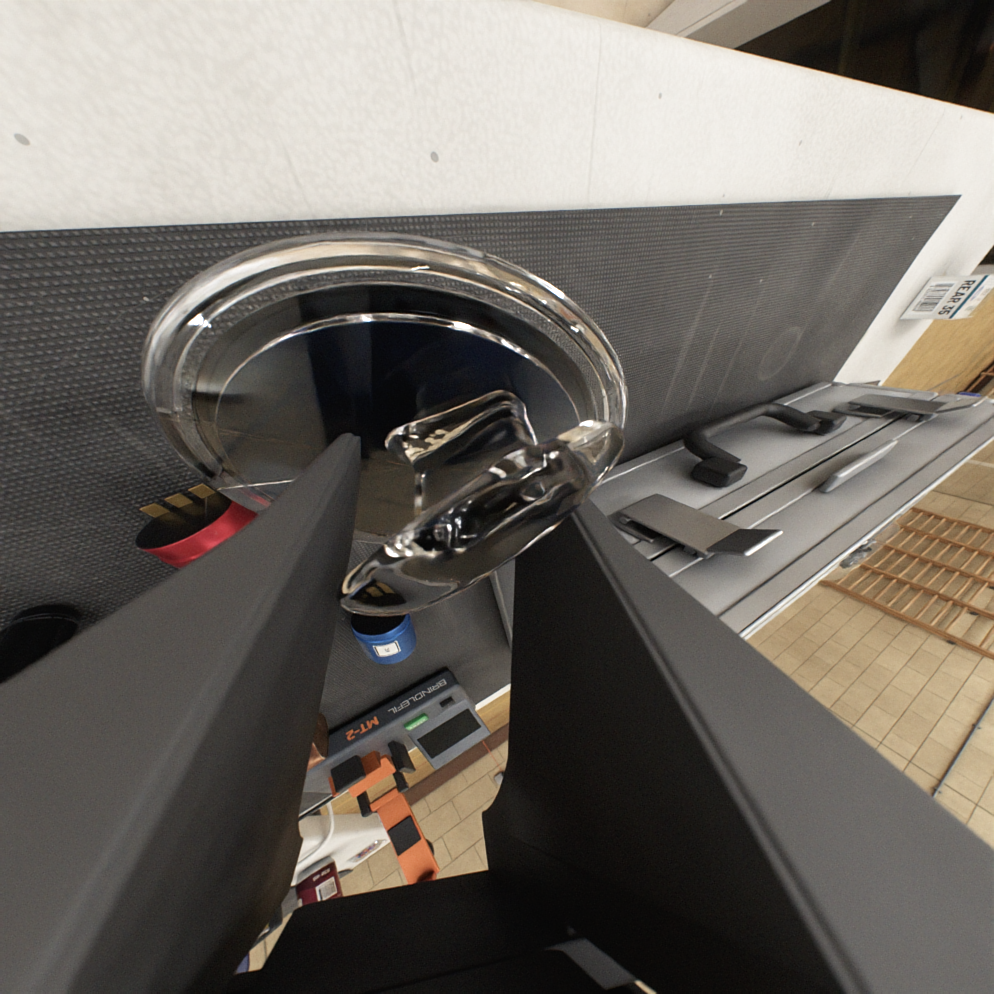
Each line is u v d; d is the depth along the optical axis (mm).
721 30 464
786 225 204
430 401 64
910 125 210
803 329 295
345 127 97
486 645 380
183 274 96
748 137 161
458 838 3299
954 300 367
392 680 318
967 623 4635
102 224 86
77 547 124
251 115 87
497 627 364
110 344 97
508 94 109
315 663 53
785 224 203
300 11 82
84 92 75
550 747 54
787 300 255
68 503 115
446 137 108
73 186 81
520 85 109
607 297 172
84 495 116
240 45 81
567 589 52
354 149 100
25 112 73
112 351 98
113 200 85
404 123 102
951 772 3378
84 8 69
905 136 214
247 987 56
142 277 92
